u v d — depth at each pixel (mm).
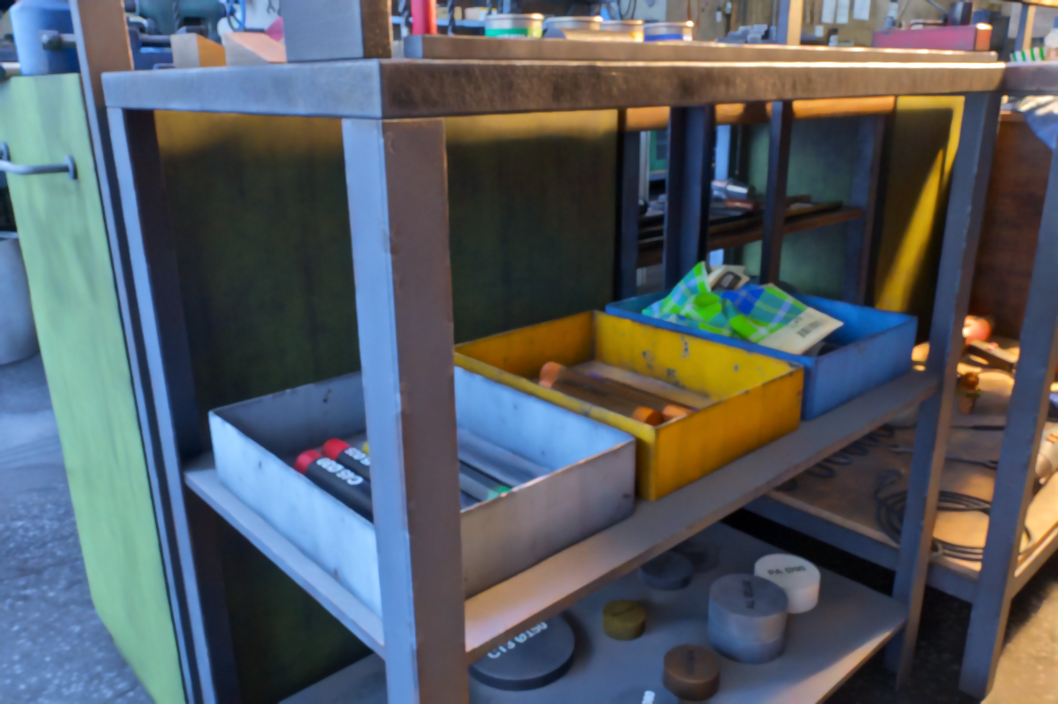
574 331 1097
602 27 1052
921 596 1162
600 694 1017
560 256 1252
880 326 1101
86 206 843
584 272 1295
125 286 807
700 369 995
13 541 1607
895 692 1183
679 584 1220
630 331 1068
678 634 1125
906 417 1654
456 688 555
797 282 2158
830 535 1298
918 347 2082
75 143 824
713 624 1089
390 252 444
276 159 918
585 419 755
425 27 849
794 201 1963
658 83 558
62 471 1897
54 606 1404
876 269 1993
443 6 4777
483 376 909
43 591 1446
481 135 1102
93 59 746
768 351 949
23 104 946
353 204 461
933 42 917
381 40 446
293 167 934
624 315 1110
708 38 6771
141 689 1208
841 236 2041
